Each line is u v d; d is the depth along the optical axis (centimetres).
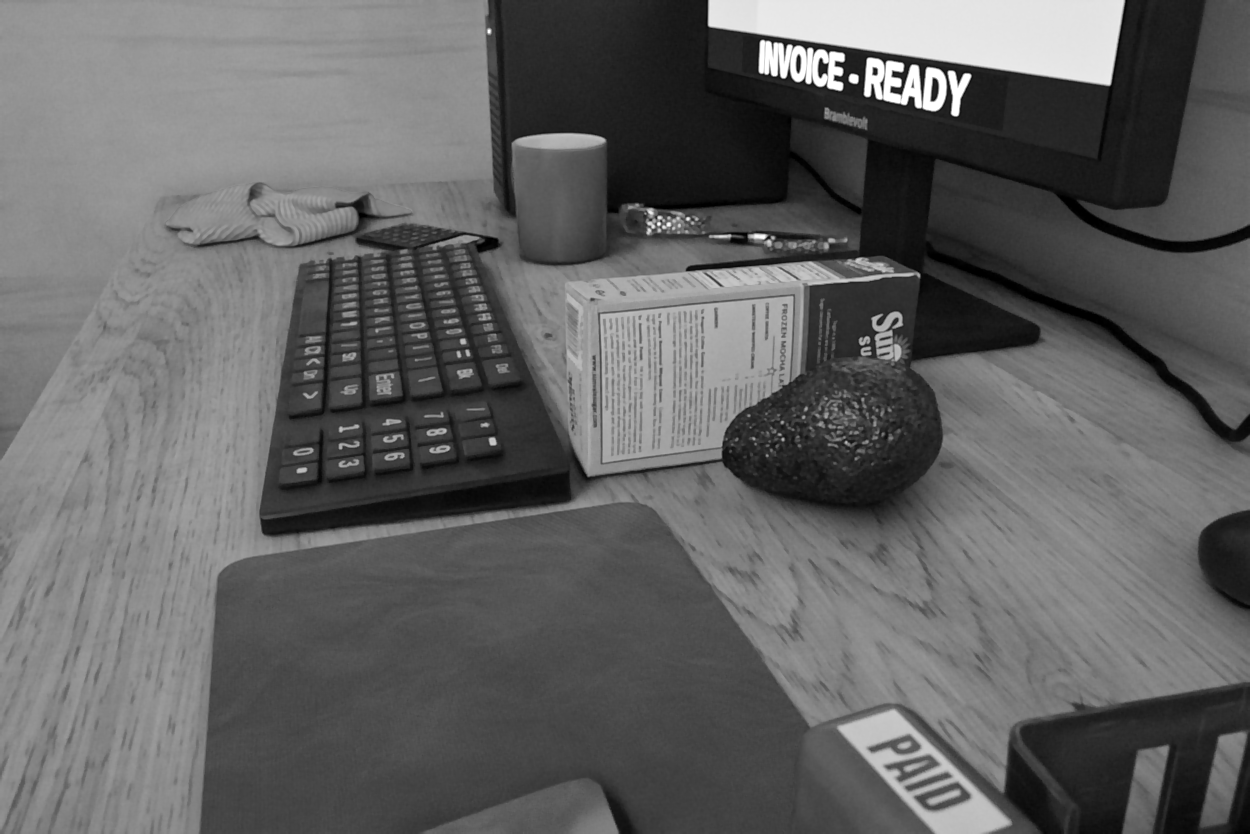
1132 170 50.1
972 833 22.1
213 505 51.0
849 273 54.0
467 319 70.4
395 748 34.7
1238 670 38.9
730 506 50.7
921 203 73.8
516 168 88.8
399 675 38.3
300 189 116.6
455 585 43.7
